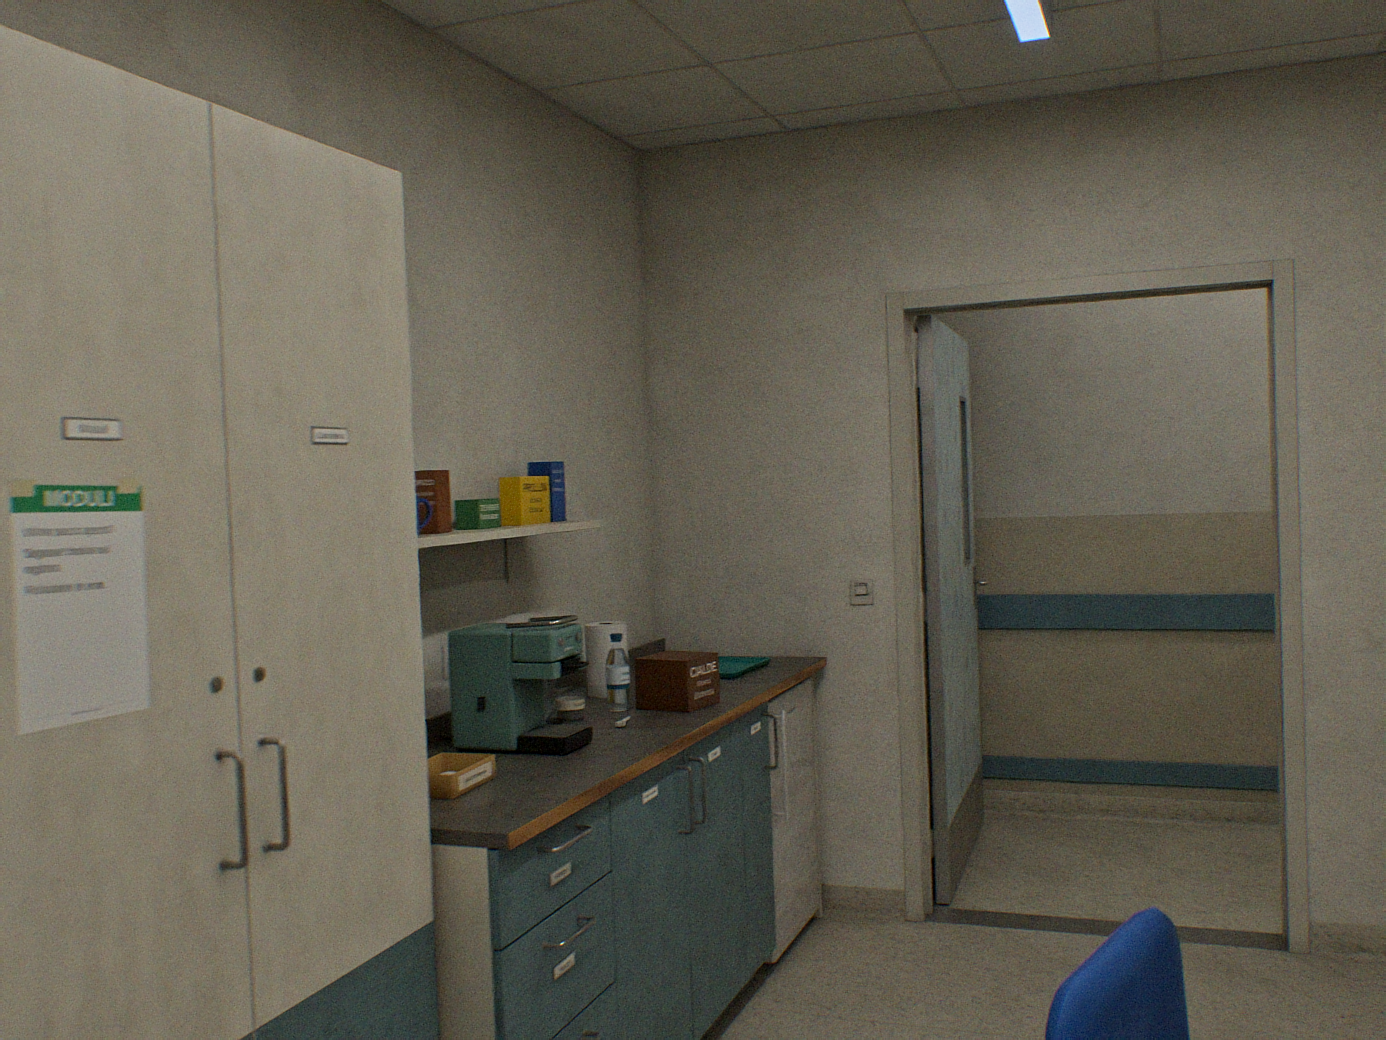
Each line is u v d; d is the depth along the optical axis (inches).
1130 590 219.18
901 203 172.37
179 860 71.03
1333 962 155.86
